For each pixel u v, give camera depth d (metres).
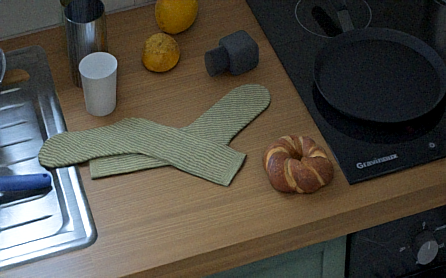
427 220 1.680
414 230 1.682
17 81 1.927
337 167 1.688
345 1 2.014
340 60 1.871
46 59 1.959
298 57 1.896
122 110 1.837
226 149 1.730
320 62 1.864
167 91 1.866
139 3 2.068
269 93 1.832
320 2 2.018
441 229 1.698
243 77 1.877
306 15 1.990
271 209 1.632
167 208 1.652
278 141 1.685
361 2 2.008
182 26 1.959
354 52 1.885
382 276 1.711
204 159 1.716
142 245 1.599
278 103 1.817
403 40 1.891
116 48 1.972
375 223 1.643
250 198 1.653
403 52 1.874
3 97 1.900
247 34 1.896
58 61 1.958
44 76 1.922
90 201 1.678
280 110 1.803
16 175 1.711
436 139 1.707
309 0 2.025
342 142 1.720
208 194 1.668
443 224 1.694
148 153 1.736
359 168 1.672
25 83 1.925
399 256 1.701
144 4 2.079
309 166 1.640
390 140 1.714
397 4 1.994
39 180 1.704
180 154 1.727
